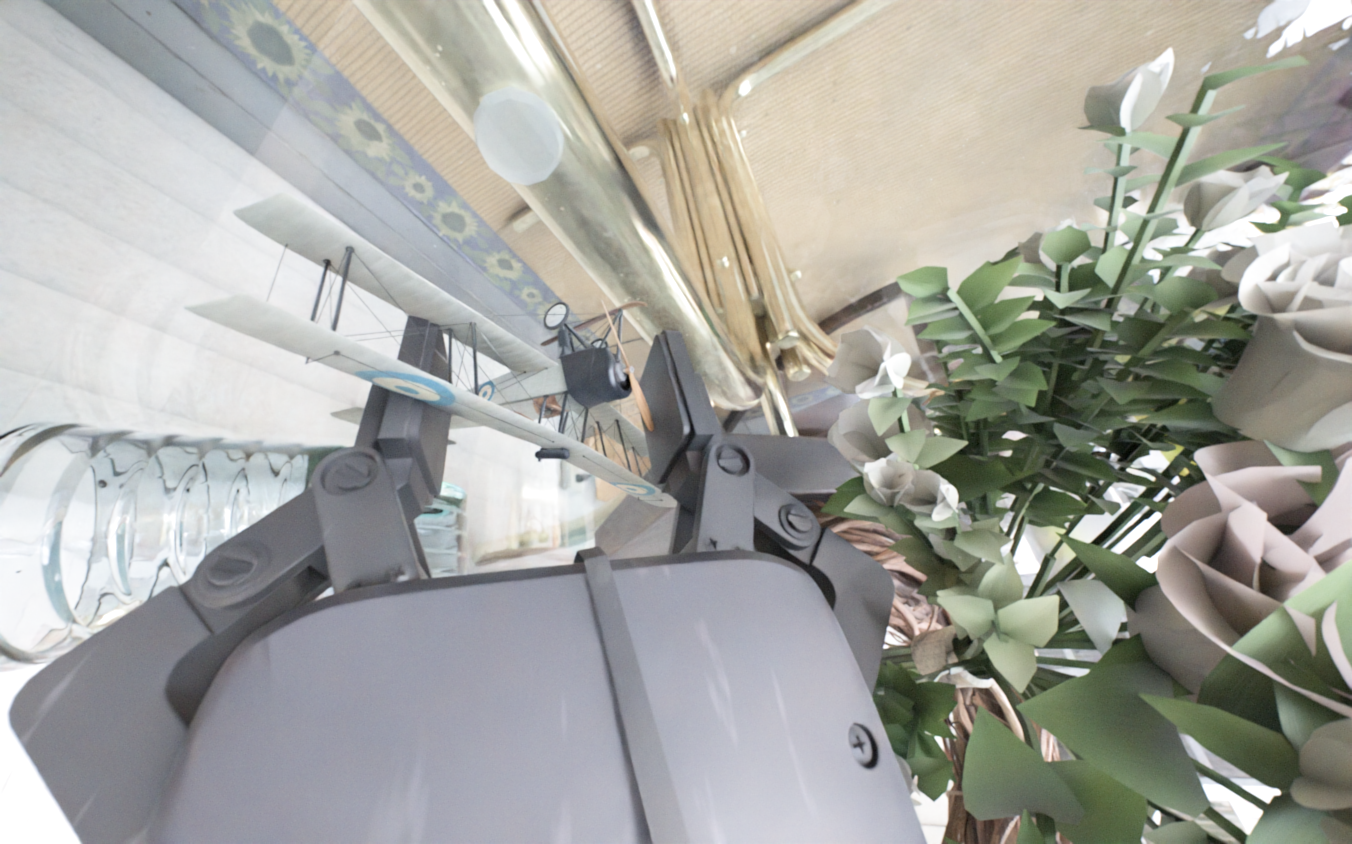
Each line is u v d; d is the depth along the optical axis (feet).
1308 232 0.228
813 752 0.191
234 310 0.182
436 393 0.262
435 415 0.328
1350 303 0.191
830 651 0.226
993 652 0.244
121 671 0.196
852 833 0.176
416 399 0.290
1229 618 0.229
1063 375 0.302
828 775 0.187
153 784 0.177
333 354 0.213
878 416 0.257
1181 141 0.205
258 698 0.166
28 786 1.264
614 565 0.239
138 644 0.203
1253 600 0.204
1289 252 0.227
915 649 0.653
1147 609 0.298
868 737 0.208
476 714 0.173
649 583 0.228
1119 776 0.220
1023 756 0.296
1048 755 0.815
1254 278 0.215
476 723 0.171
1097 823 0.293
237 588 0.218
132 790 0.175
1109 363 0.306
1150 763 0.228
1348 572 0.189
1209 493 0.240
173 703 0.196
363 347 0.213
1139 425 0.400
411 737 0.165
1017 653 0.241
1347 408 0.211
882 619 0.296
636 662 0.194
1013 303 0.252
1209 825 7.847
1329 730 0.164
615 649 0.197
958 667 0.486
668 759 0.175
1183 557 0.232
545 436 0.344
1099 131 0.282
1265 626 0.196
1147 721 0.243
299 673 0.173
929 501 0.286
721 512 0.293
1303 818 0.176
